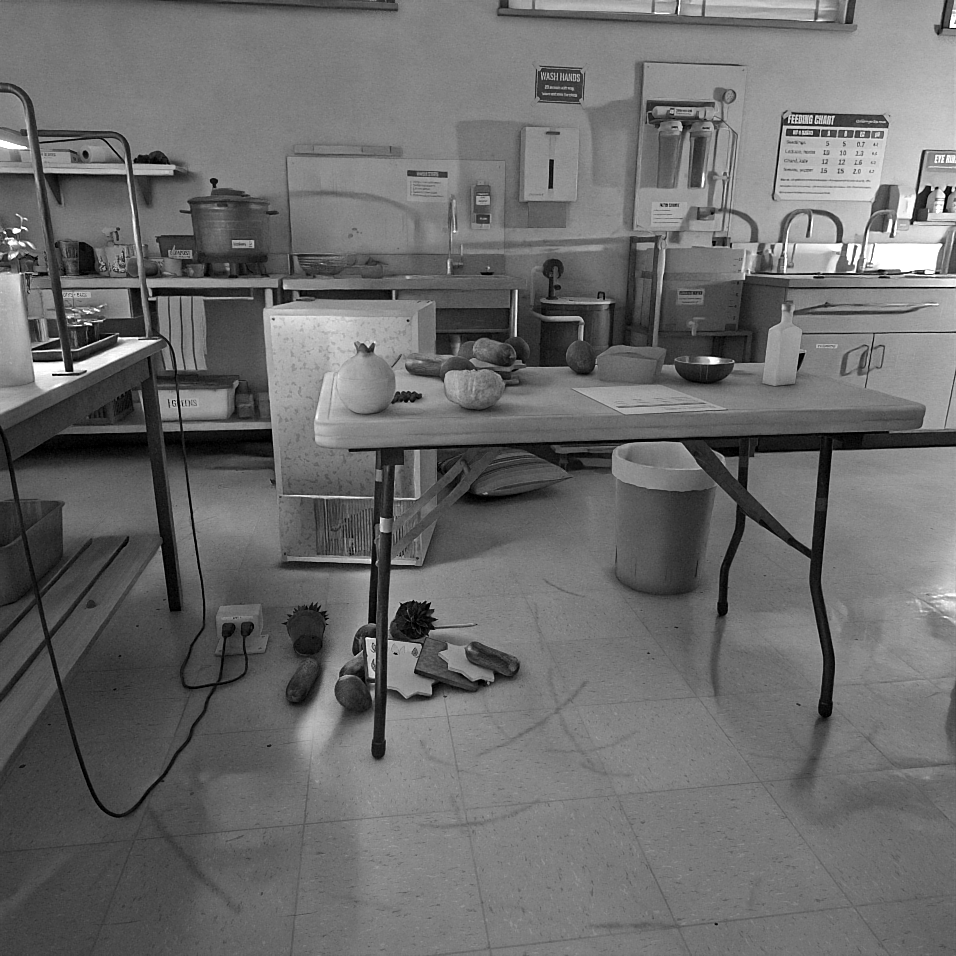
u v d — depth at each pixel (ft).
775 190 13.616
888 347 12.575
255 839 4.512
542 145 12.514
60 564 6.448
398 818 4.683
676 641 6.807
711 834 4.568
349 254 11.559
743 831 4.592
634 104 12.881
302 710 5.768
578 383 5.674
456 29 12.178
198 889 4.160
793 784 4.997
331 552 8.282
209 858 4.371
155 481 6.911
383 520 4.970
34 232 12.237
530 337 13.842
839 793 4.917
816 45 12.991
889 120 13.515
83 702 5.856
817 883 4.219
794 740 5.444
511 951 3.802
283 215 12.661
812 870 4.307
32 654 5.044
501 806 4.788
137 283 10.795
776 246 13.874
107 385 5.542
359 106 12.323
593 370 6.278
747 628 7.046
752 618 7.236
